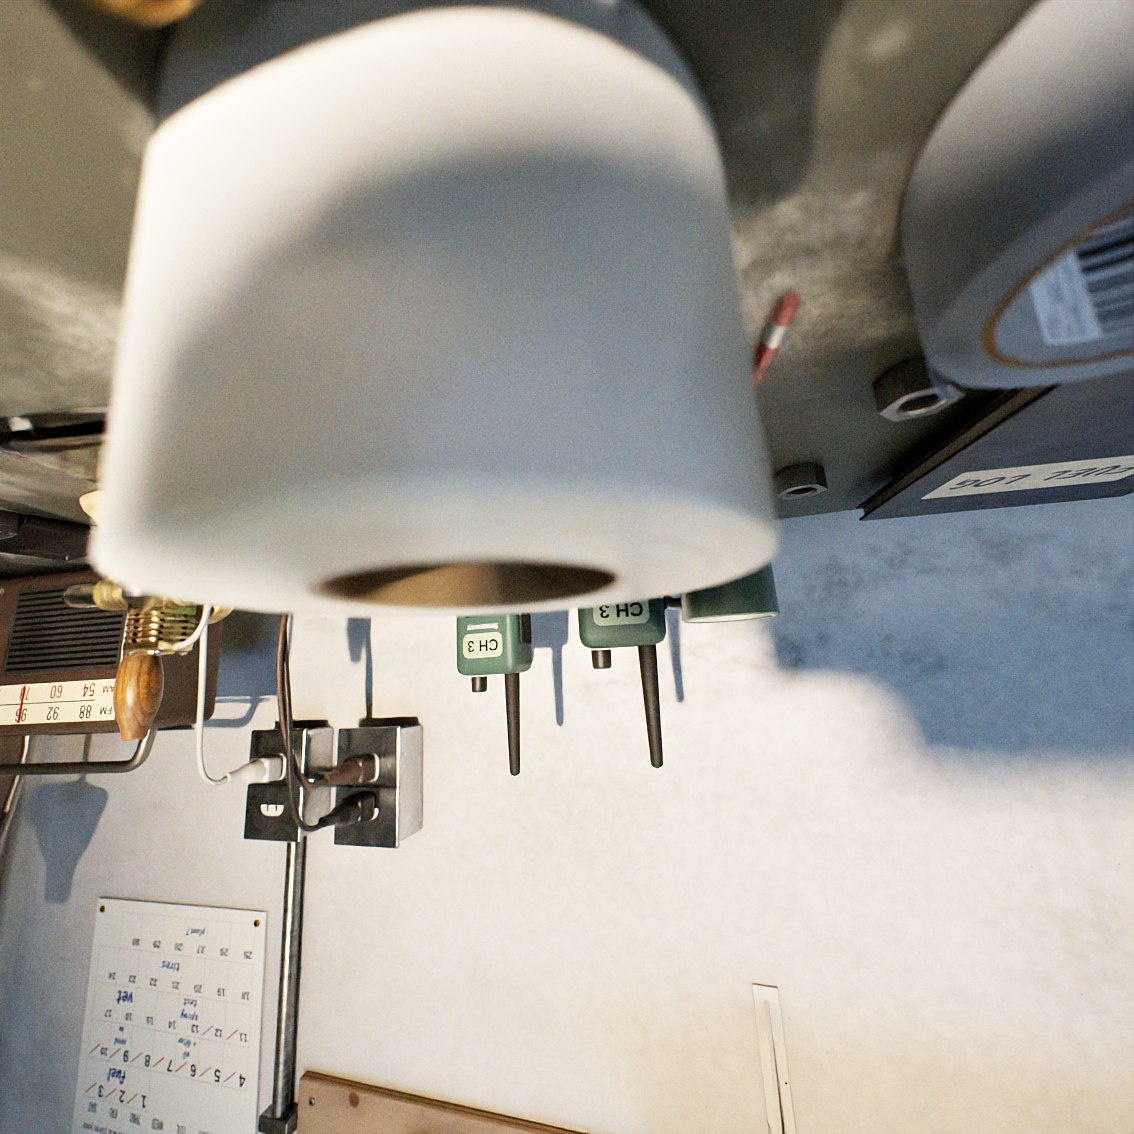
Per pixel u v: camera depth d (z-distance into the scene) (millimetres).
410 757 572
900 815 443
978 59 114
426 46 79
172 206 84
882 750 456
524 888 531
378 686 632
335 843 554
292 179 74
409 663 625
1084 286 159
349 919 586
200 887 660
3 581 521
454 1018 529
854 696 470
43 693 478
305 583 112
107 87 110
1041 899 404
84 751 774
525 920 525
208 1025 613
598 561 108
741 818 480
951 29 108
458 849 561
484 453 65
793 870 460
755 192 144
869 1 103
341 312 68
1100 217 103
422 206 72
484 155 76
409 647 629
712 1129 443
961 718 442
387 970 561
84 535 392
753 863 471
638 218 85
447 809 574
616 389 74
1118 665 416
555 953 510
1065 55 100
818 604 494
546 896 523
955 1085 399
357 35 79
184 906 657
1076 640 427
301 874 607
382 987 559
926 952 420
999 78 111
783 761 478
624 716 532
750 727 493
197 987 628
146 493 72
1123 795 400
